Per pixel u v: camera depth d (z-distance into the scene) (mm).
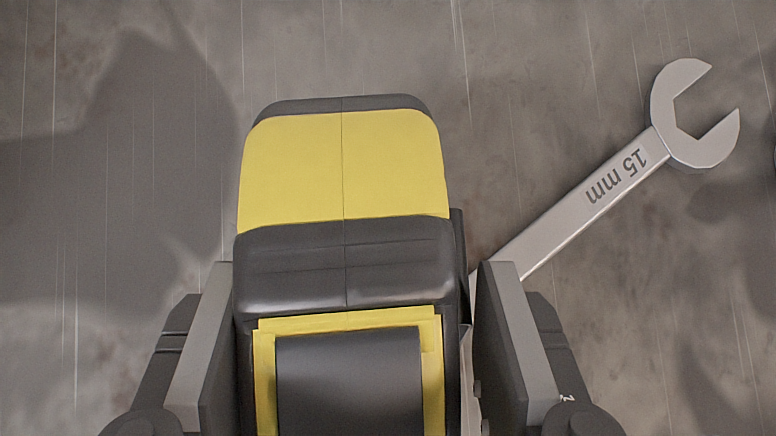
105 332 228
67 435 221
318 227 107
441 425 109
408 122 121
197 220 235
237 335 107
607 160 235
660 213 236
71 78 246
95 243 234
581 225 229
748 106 244
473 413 222
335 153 115
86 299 230
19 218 236
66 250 233
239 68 247
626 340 227
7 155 240
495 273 120
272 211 109
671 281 231
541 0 252
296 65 247
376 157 115
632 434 221
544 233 228
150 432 83
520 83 246
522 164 240
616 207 236
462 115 243
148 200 237
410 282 105
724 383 224
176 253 233
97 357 226
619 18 251
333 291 104
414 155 115
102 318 229
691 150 233
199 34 250
